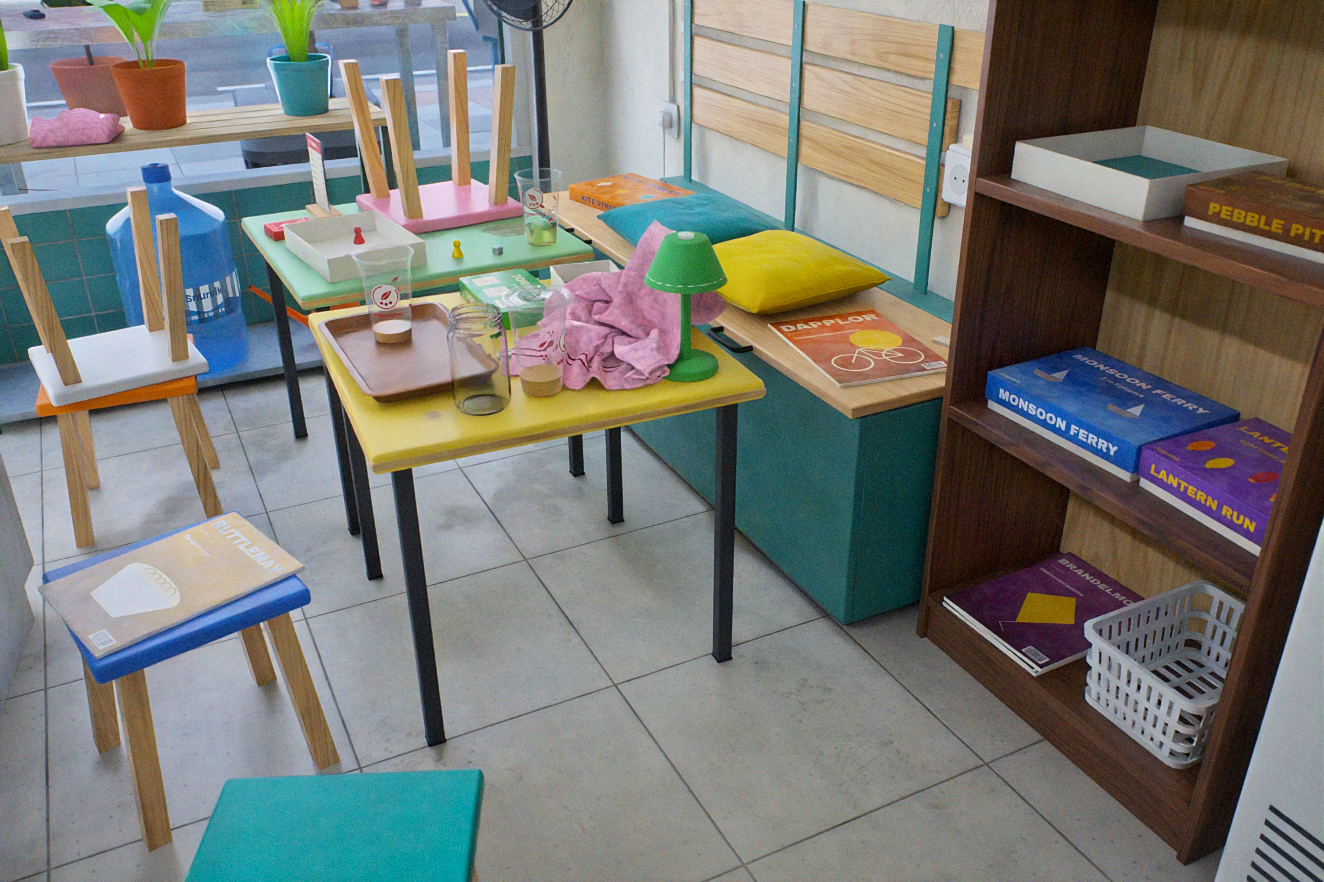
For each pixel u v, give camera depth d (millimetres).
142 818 1456
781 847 1471
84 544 2133
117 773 1599
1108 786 1549
